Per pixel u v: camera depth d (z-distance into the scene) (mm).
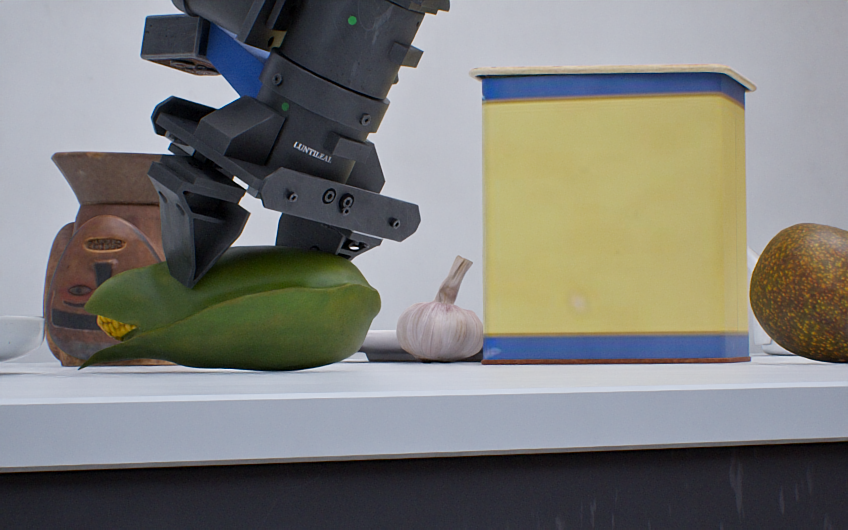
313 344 1133
